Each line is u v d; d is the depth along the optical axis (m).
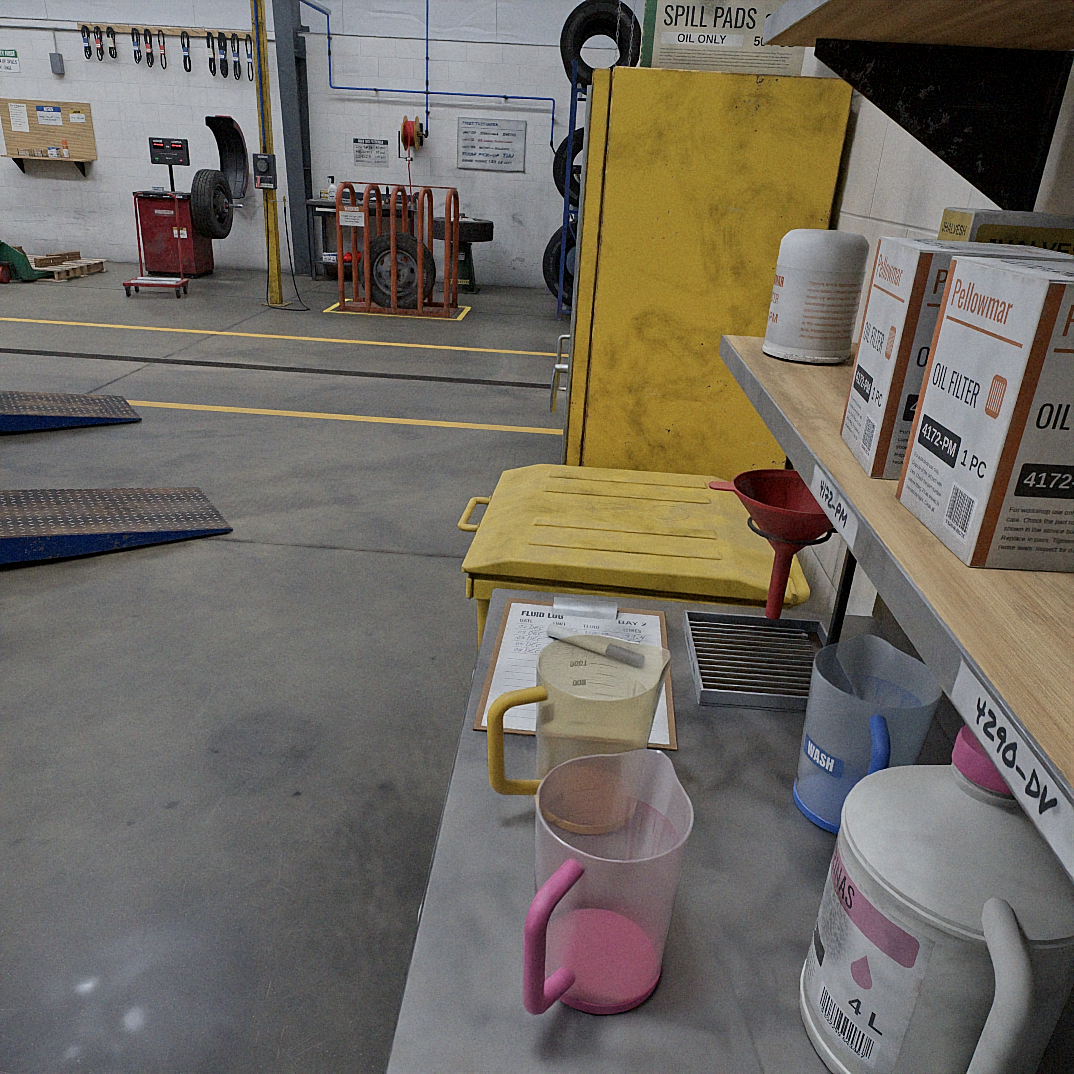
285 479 4.211
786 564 1.058
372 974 1.715
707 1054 0.632
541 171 10.306
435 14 9.857
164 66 10.109
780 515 0.978
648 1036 0.643
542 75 9.903
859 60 0.893
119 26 9.948
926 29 0.798
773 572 1.071
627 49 7.844
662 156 1.651
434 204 10.527
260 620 2.960
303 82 10.047
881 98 0.905
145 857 1.962
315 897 1.883
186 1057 1.541
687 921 0.743
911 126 0.914
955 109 0.905
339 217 8.240
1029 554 0.464
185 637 2.834
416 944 0.707
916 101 0.904
